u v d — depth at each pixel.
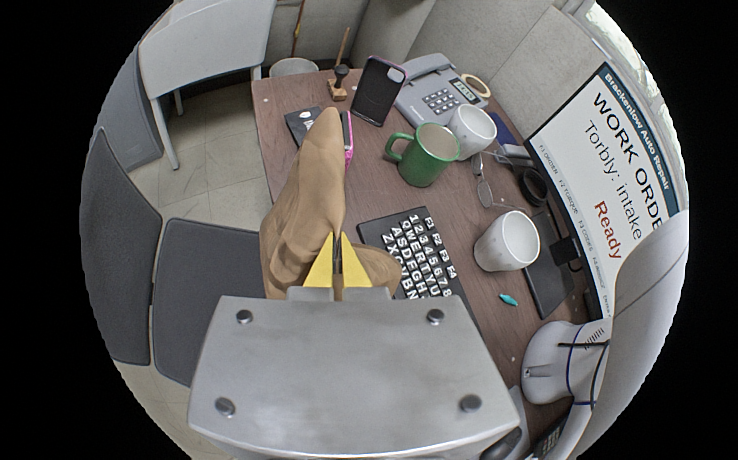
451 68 0.603
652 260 0.059
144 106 0.678
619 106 0.273
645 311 0.054
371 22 1.211
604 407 0.050
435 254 0.447
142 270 0.415
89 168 0.156
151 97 0.576
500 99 0.743
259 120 0.457
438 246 0.454
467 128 0.475
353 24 1.307
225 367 0.058
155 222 0.492
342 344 0.074
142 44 0.286
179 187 1.017
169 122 1.103
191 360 0.448
